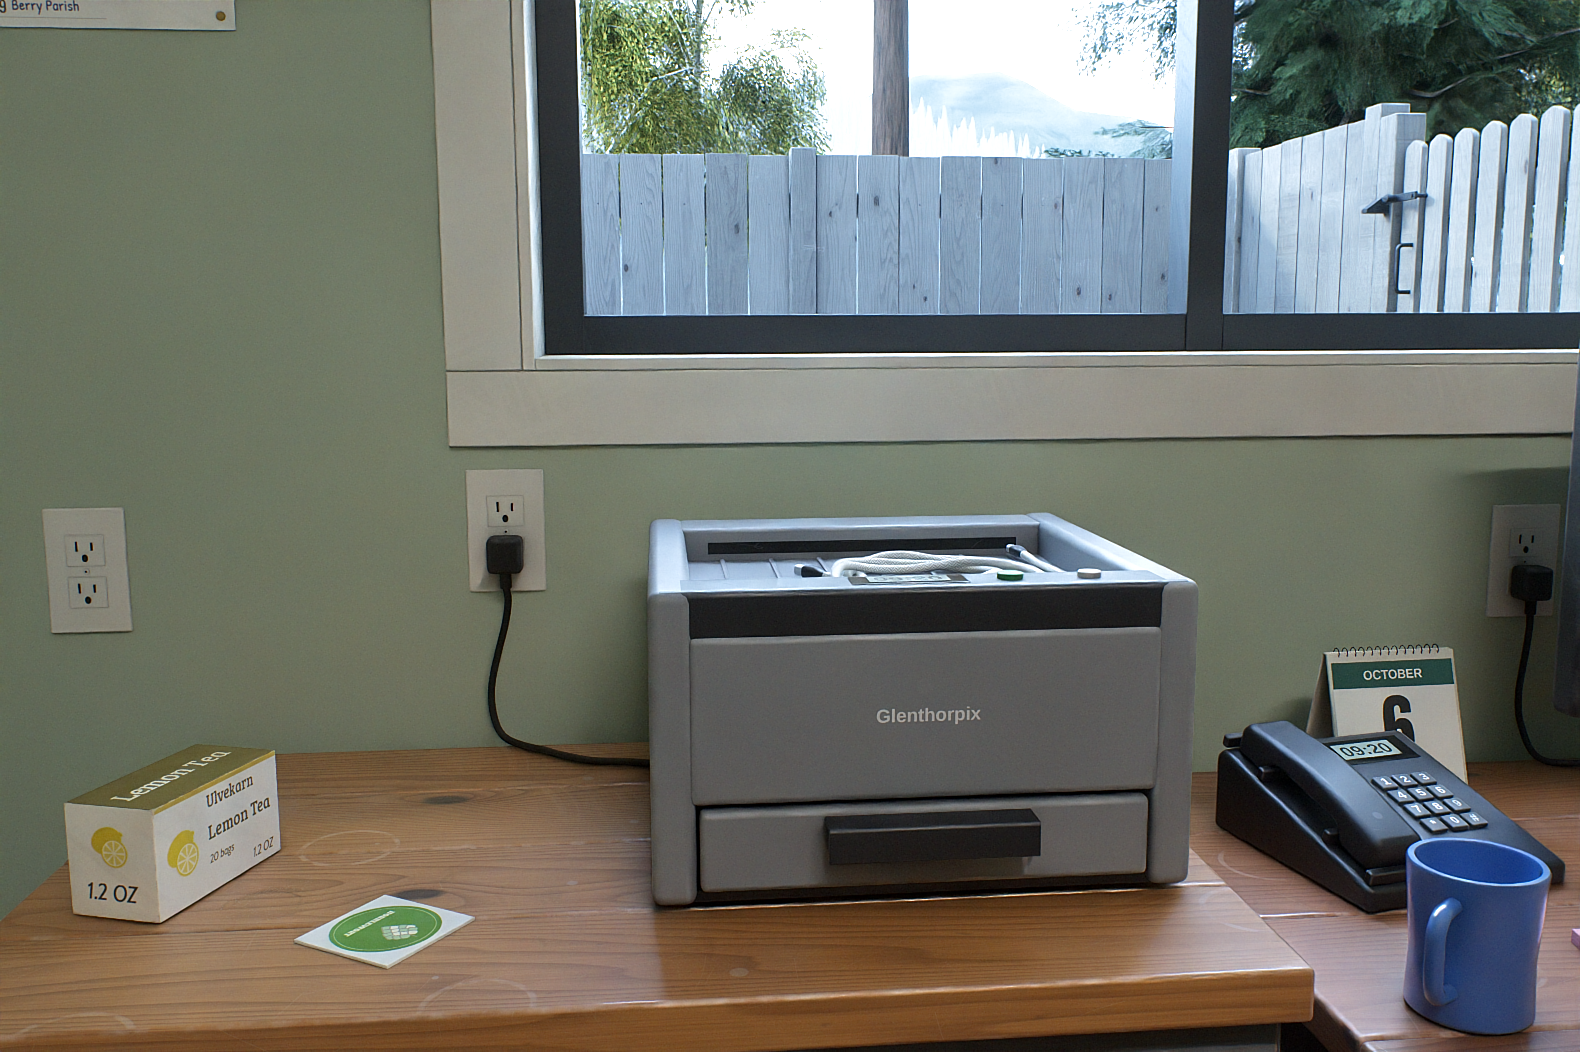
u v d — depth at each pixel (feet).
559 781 3.953
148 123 4.037
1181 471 4.497
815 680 2.988
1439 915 2.763
